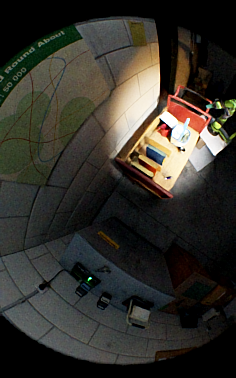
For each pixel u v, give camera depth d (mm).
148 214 1386
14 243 362
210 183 1216
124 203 1470
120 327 290
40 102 192
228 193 1118
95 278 515
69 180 614
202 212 1214
